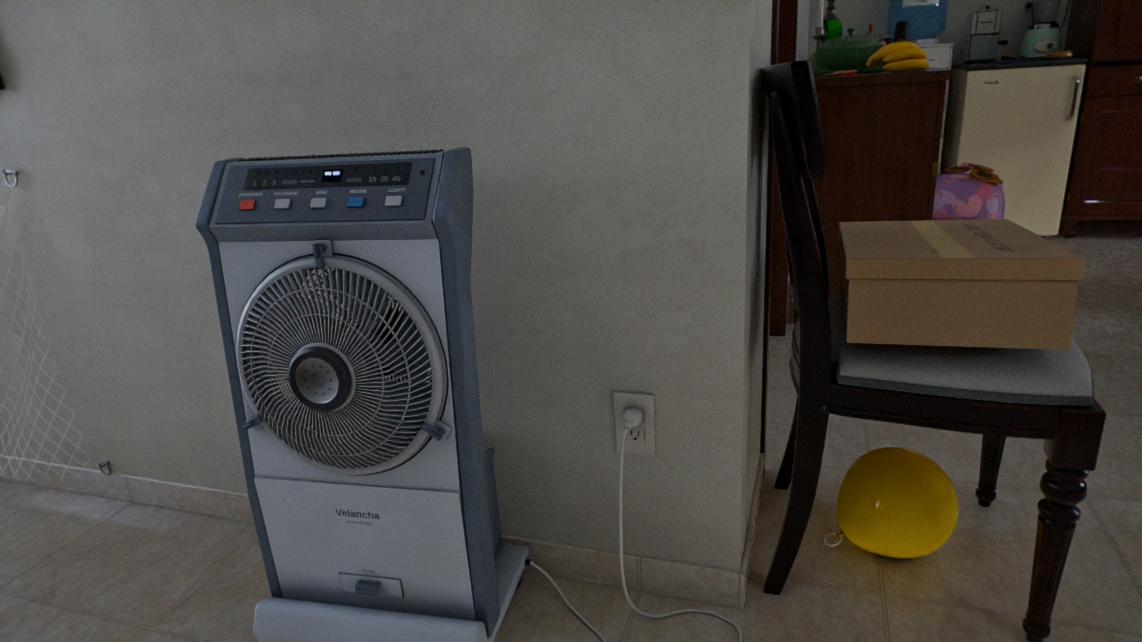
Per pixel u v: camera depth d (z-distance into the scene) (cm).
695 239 107.7
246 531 159.1
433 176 97.9
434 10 108.9
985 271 99.4
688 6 97.2
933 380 106.4
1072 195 338.7
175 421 160.0
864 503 130.7
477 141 113.8
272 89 122.9
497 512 134.0
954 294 101.7
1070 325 98.0
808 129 98.4
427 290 99.8
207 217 103.7
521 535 138.4
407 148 118.3
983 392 103.7
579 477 129.4
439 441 105.1
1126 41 312.5
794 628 121.6
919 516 126.0
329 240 100.8
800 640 119.0
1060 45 336.5
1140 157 325.3
